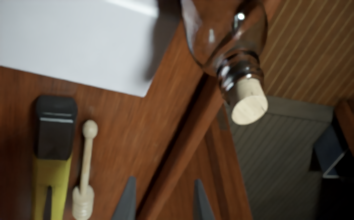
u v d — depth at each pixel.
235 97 0.153
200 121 0.298
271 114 1.977
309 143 2.247
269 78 1.779
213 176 1.399
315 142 2.252
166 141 0.342
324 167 2.163
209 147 1.461
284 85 1.834
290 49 1.670
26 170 0.335
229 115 1.919
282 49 1.661
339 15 1.582
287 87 1.848
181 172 0.343
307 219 3.058
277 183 2.524
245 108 0.153
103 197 0.390
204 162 1.418
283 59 1.706
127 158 0.350
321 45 1.688
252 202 2.653
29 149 0.316
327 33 1.642
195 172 1.377
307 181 2.586
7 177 0.337
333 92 1.944
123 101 0.296
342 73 1.850
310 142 2.241
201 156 1.427
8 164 0.325
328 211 3.021
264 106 0.155
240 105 0.152
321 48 1.701
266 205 2.729
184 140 0.319
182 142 0.323
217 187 1.374
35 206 0.339
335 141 2.093
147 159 0.357
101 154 0.339
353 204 3.025
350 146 1.914
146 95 0.296
